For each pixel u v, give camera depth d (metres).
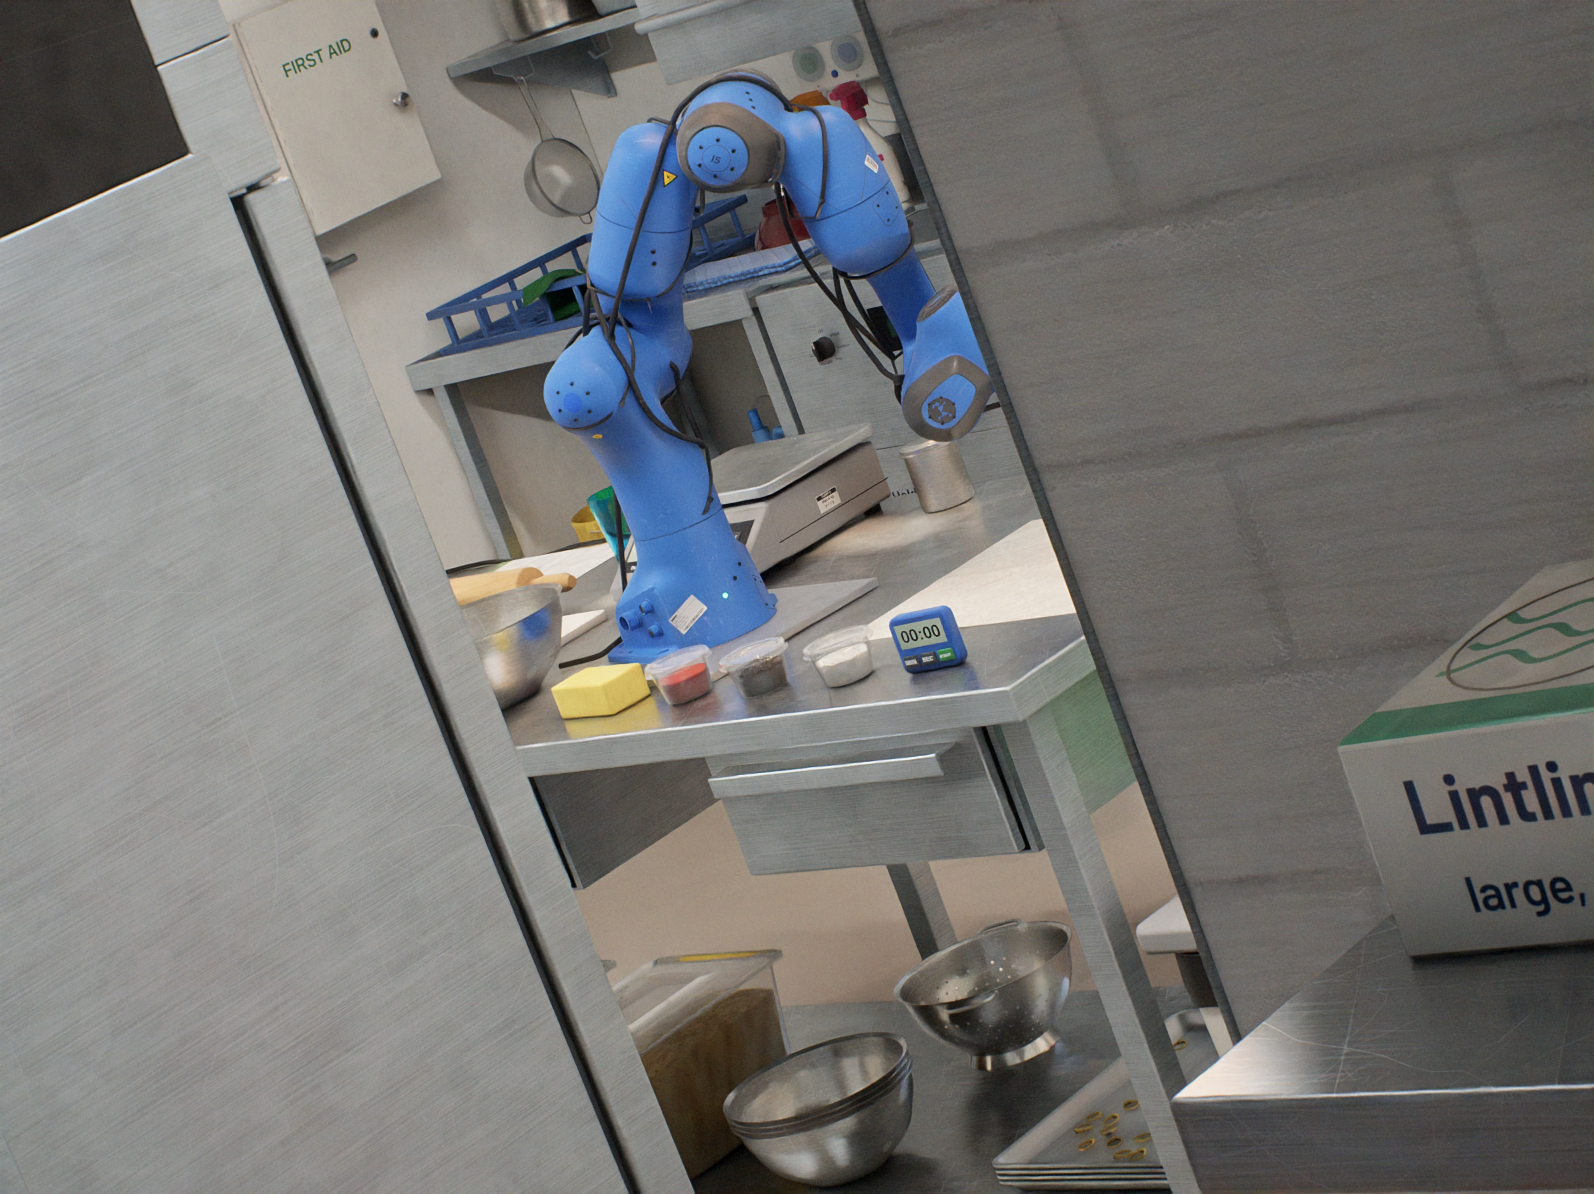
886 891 6.825
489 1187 2.894
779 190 4.733
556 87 8.856
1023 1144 4.797
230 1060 2.746
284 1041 2.780
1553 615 1.065
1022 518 4.875
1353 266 1.214
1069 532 1.329
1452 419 1.214
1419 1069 0.968
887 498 5.274
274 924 2.786
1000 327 1.312
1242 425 1.265
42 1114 2.633
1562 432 1.190
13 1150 2.614
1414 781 1.017
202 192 2.810
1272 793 1.318
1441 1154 0.958
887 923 6.652
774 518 5.068
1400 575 1.249
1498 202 1.172
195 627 2.766
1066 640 4.242
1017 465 7.513
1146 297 1.269
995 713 4.172
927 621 4.299
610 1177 2.976
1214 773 1.330
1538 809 0.998
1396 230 1.199
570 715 4.706
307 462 2.851
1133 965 4.266
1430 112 1.175
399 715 2.885
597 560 5.567
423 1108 2.860
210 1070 2.733
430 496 8.479
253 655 2.799
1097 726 4.355
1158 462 1.293
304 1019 2.795
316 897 2.814
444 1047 2.880
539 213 8.781
